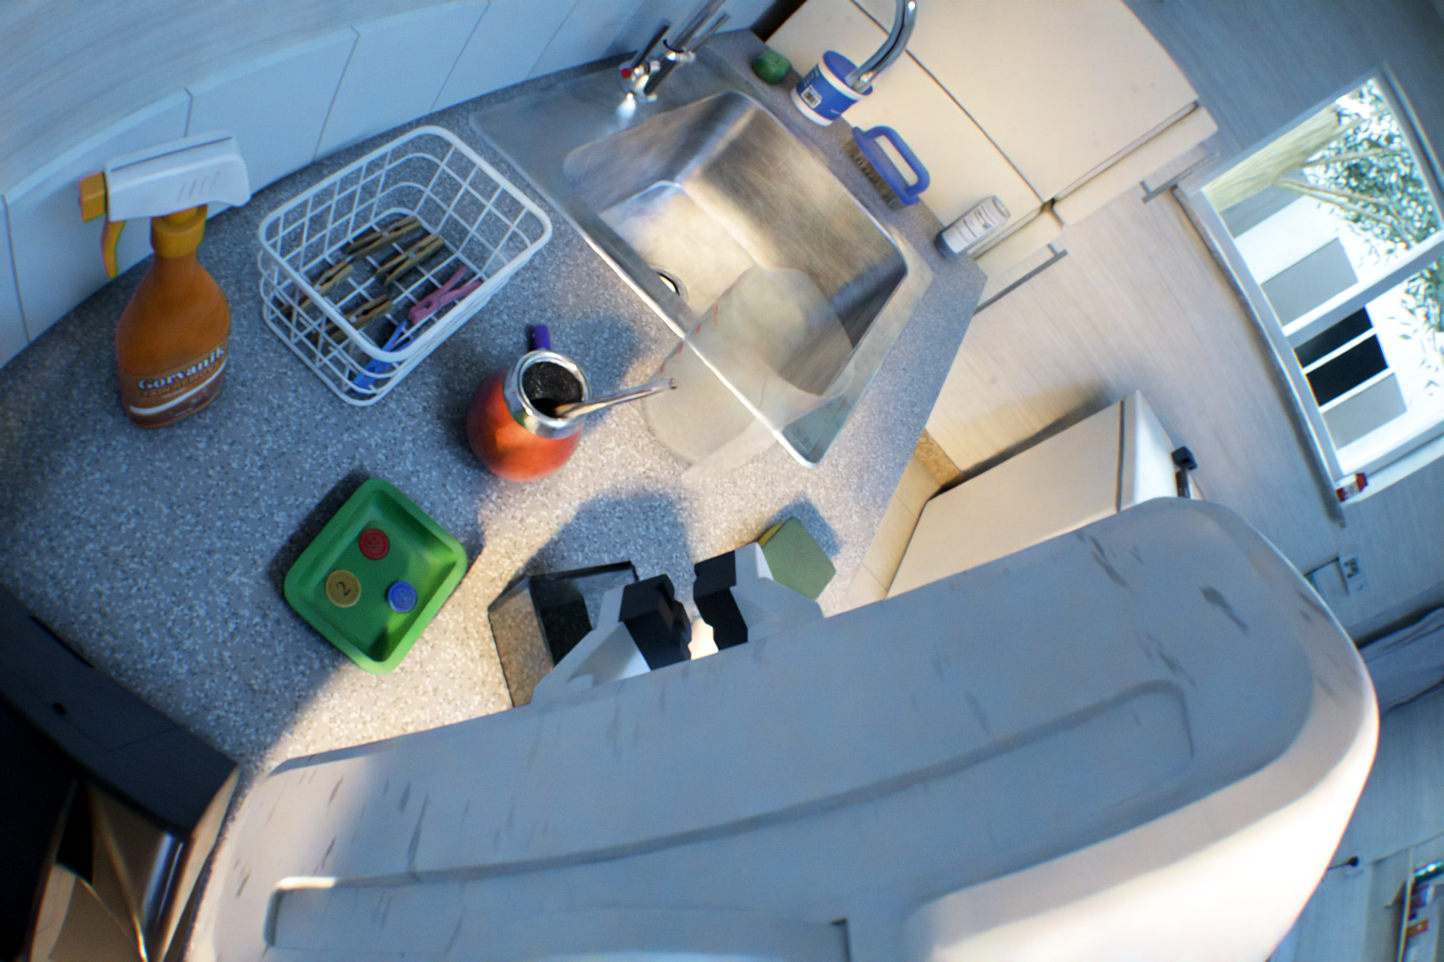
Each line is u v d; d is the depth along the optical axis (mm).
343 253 517
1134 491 1504
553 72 757
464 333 562
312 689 398
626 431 622
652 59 767
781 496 701
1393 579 1754
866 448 808
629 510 594
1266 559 81
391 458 488
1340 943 1401
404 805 111
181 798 182
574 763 108
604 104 782
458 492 511
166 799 168
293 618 407
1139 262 1745
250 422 430
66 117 230
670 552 602
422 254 546
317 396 468
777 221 1112
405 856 100
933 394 942
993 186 1145
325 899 98
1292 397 1646
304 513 435
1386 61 914
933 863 75
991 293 2038
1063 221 1123
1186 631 83
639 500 603
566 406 483
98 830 132
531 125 696
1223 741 66
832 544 718
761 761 96
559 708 122
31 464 311
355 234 526
